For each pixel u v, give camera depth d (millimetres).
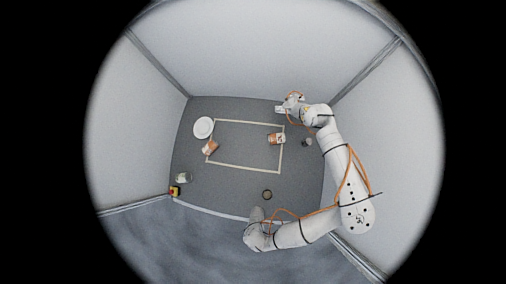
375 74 284
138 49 219
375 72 282
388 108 249
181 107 729
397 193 184
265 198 632
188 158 695
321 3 146
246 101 791
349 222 161
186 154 700
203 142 722
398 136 211
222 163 701
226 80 608
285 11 202
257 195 672
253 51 393
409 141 167
